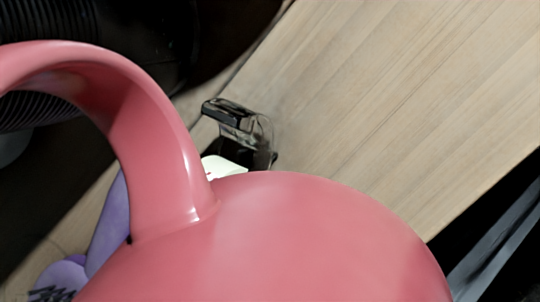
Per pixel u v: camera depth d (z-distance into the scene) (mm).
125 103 124
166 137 129
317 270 112
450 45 349
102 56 111
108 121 127
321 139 393
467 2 341
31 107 333
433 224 371
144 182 129
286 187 139
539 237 1297
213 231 120
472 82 347
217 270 107
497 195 1318
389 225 141
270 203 131
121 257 124
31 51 94
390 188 379
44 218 506
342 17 373
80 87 116
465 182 359
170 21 393
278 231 120
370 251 126
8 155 488
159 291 102
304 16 383
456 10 344
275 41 394
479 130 350
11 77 87
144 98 125
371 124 377
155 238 124
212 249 113
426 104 360
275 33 393
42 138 492
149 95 125
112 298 105
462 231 1364
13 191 516
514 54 336
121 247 134
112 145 130
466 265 645
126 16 365
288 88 396
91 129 470
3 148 477
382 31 364
